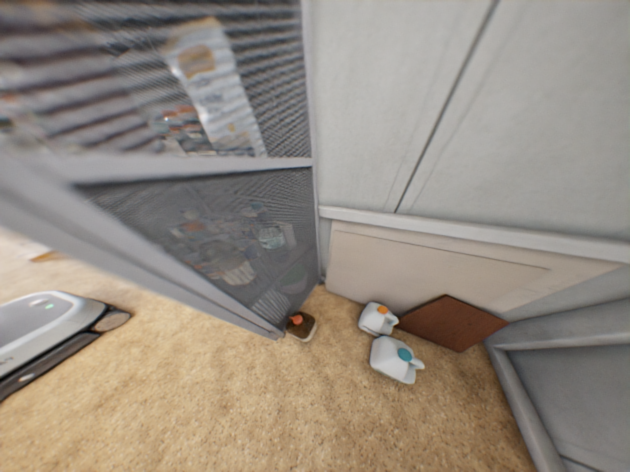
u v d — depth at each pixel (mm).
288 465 425
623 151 237
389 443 456
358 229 580
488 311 567
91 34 127
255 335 745
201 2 313
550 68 214
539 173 291
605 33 185
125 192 140
